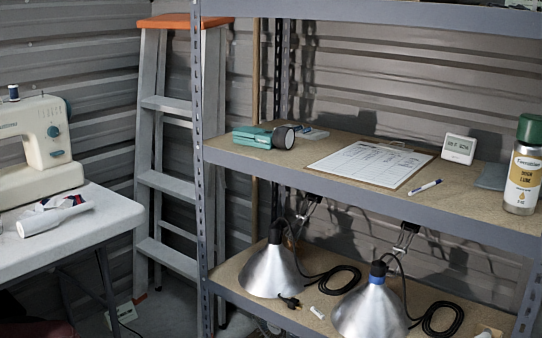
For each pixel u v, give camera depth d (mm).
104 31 1687
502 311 1209
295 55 1461
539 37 667
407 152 1179
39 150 1283
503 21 697
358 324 1114
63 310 1811
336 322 1163
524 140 791
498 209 858
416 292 1310
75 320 1857
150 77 1760
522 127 792
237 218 1829
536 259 757
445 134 1222
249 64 1588
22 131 1227
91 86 1696
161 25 1582
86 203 1204
